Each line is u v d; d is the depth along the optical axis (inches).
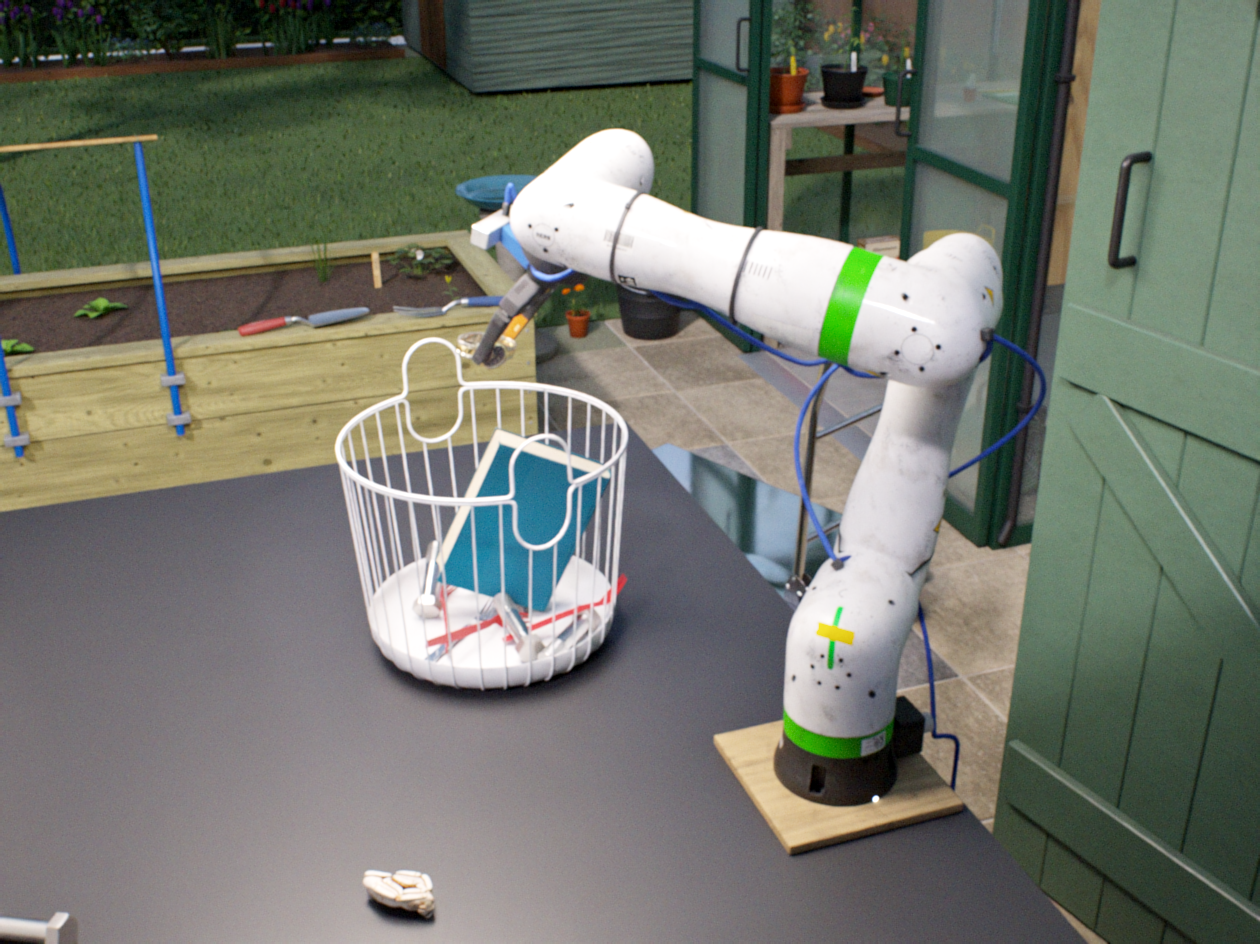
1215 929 87.90
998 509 148.83
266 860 64.41
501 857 64.71
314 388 148.73
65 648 80.52
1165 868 90.43
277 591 86.51
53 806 67.74
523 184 200.58
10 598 85.58
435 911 61.51
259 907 61.63
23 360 138.48
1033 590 96.39
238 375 145.29
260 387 146.63
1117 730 92.59
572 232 60.73
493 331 71.60
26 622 83.07
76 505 97.03
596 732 73.50
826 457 172.50
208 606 84.85
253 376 145.89
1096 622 91.99
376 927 60.59
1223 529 81.56
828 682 64.78
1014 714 101.00
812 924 60.88
